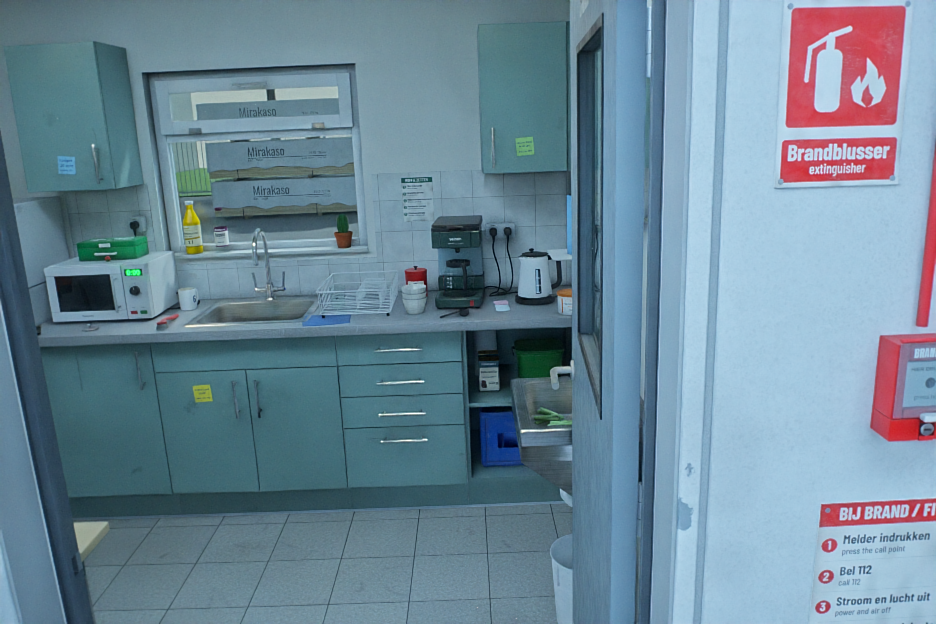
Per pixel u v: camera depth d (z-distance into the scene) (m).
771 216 0.877
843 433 0.947
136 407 3.171
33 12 3.315
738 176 0.865
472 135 3.477
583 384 1.674
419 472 3.262
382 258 3.607
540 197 3.544
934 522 0.976
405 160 3.501
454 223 3.211
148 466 3.240
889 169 0.861
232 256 3.578
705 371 0.929
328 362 3.132
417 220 3.563
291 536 3.182
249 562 2.997
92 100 3.109
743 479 0.961
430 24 3.354
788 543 0.985
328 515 3.347
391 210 3.550
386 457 3.242
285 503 3.363
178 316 3.320
